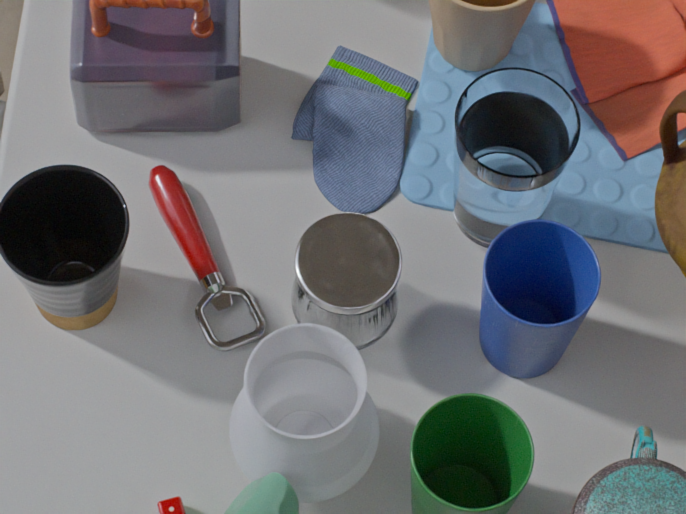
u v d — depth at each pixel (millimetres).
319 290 1130
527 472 1065
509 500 1051
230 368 1190
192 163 1258
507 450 1110
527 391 1191
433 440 1117
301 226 1239
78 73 1196
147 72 1197
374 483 1158
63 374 1184
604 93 1285
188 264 1223
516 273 1185
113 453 1161
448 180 1255
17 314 1202
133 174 1252
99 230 1177
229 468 1159
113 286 1165
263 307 1211
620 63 1300
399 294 1219
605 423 1183
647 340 1210
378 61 1297
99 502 1146
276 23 1312
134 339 1197
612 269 1233
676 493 1030
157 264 1222
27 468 1154
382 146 1260
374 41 1308
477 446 1134
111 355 1191
